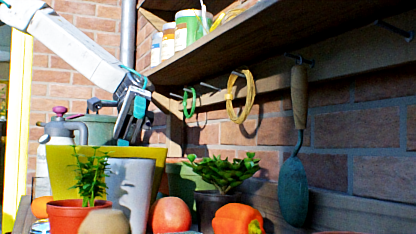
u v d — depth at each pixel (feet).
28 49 7.979
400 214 1.908
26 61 7.960
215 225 2.462
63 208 1.991
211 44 2.924
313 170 2.728
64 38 3.392
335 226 2.312
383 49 2.038
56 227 2.020
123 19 7.696
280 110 3.138
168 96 5.015
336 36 2.367
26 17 3.417
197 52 3.188
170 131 4.951
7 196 8.094
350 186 2.409
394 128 2.126
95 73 3.395
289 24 2.397
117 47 7.903
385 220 1.987
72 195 2.603
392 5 2.034
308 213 2.543
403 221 1.891
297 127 2.505
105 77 3.388
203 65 3.697
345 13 2.184
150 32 6.925
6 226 8.071
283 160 3.062
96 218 0.808
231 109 3.318
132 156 2.699
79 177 2.104
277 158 3.140
